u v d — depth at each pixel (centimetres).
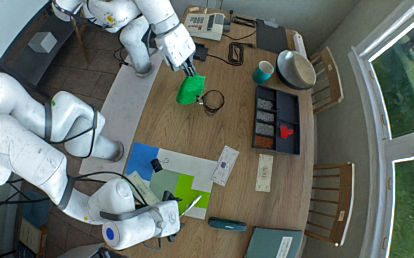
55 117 35.1
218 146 63.7
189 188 57.5
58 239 99.2
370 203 52.3
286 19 127.6
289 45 86.8
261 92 68.9
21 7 80.9
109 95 82.7
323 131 120.8
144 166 60.1
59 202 23.4
